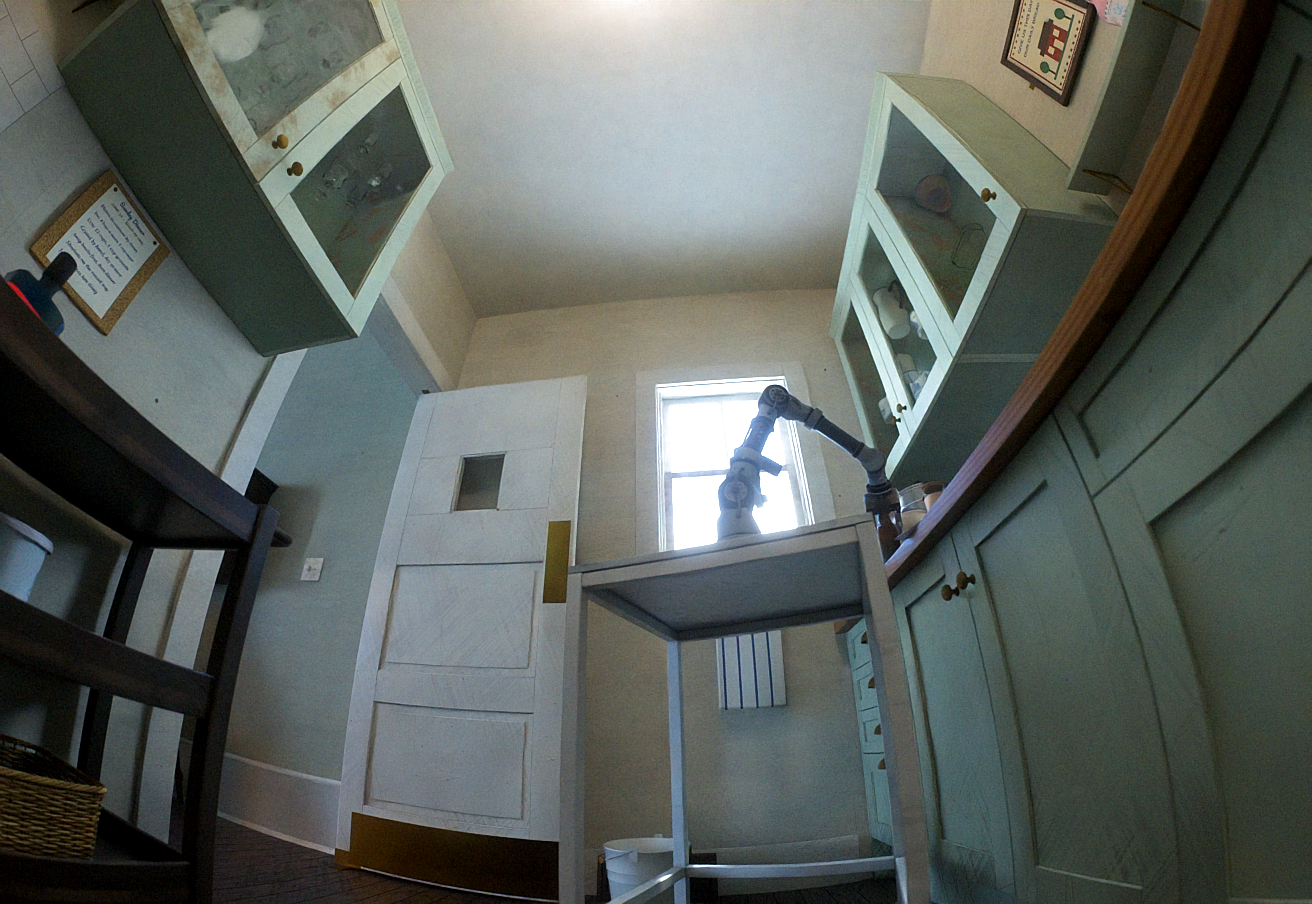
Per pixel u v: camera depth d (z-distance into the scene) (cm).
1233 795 25.0
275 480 235.9
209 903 41.9
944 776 91.7
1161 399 39.7
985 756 75.2
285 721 168.3
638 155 204.3
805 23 152.3
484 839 130.9
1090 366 51.0
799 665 169.9
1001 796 67.8
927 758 99.8
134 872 33.0
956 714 89.5
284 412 262.8
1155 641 40.1
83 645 37.2
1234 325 28.7
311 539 214.4
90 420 41.7
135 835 44.8
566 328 270.7
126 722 65.1
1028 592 67.8
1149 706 39.4
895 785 94.9
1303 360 21.5
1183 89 24.3
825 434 130.6
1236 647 29.1
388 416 250.3
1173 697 36.0
